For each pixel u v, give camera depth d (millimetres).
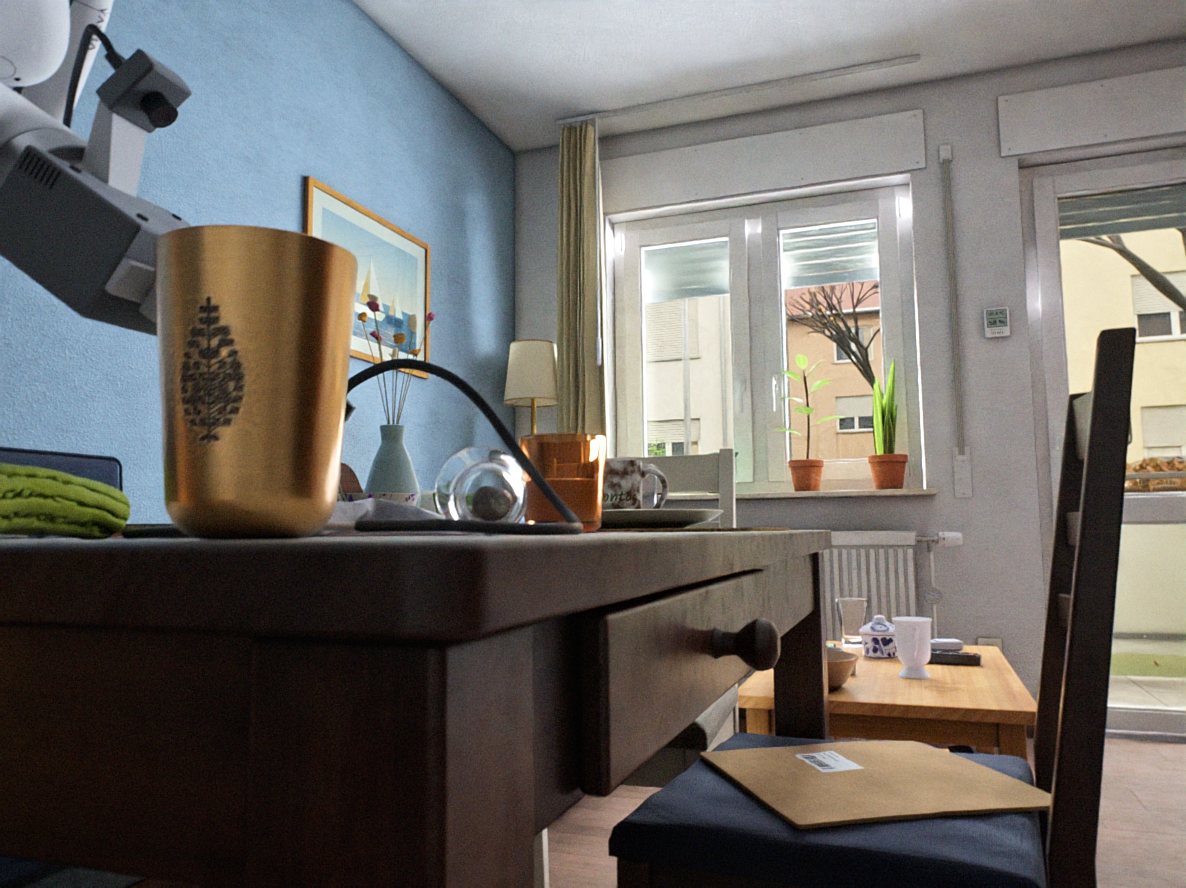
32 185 445
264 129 2459
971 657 2055
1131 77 3199
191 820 288
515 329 3978
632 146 3863
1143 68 3198
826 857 774
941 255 3378
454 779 258
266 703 273
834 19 3026
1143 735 3077
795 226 3672
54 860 307
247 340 322
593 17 3000
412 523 388
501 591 263
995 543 3222
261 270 324
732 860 805
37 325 1789
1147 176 3234
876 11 2982
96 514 490
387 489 1344
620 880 851
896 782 955
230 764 285
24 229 444
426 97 3318
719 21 3031
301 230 2591
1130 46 3216
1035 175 3383
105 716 305
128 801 298
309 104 2653
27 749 316
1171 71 3156
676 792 940
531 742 309
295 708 269
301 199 2597
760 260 3723
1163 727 3060
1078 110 3250
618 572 367
